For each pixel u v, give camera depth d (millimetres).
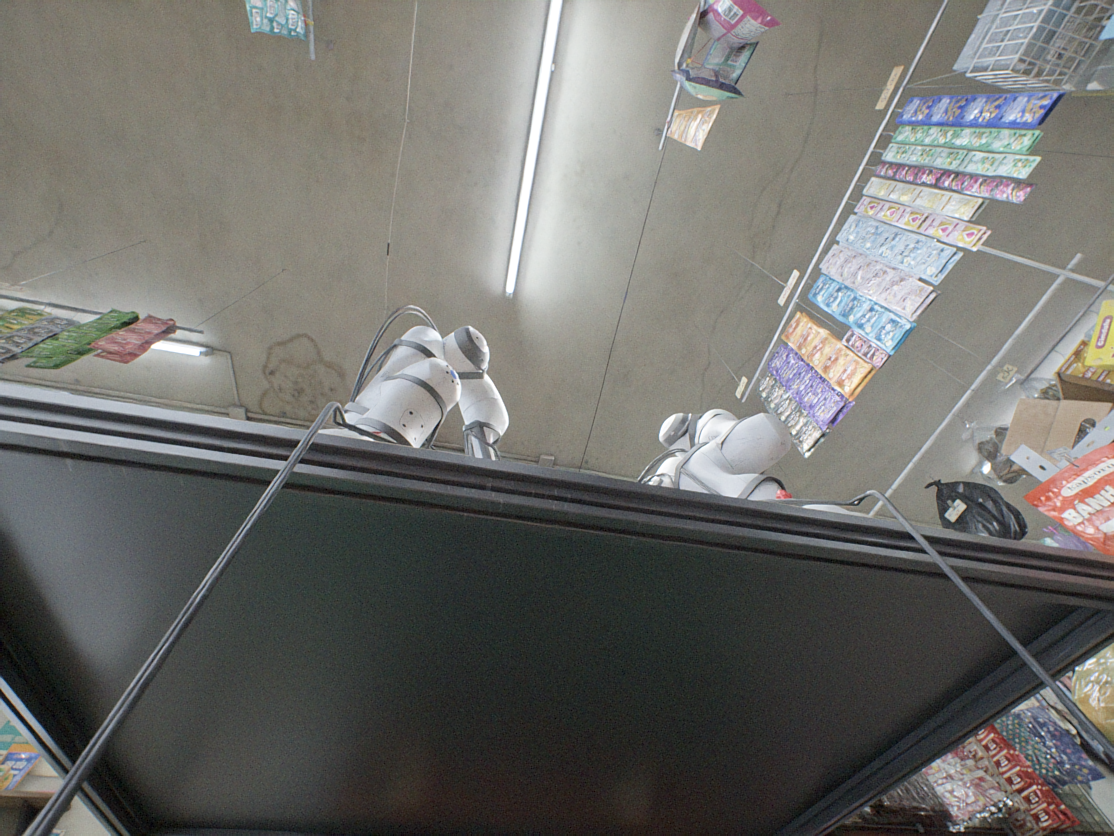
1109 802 2484
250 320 2580
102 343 1523
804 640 771
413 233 2352
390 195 2254
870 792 1038
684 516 584
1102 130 2179
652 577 672
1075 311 2674
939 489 2340
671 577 673
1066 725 2686
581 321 2632
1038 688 796
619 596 694
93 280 2439
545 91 2019
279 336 2636
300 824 1166
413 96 2041
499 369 2785
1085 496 891
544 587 678
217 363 2717
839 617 738
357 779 1028
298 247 2375
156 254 2376
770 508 610
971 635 775
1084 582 644
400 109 2066
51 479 546
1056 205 2356
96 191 2213
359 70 1986
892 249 1346
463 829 1215
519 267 2458
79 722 859
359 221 2314
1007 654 811
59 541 602
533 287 2518
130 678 783
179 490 560
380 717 877
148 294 2487
